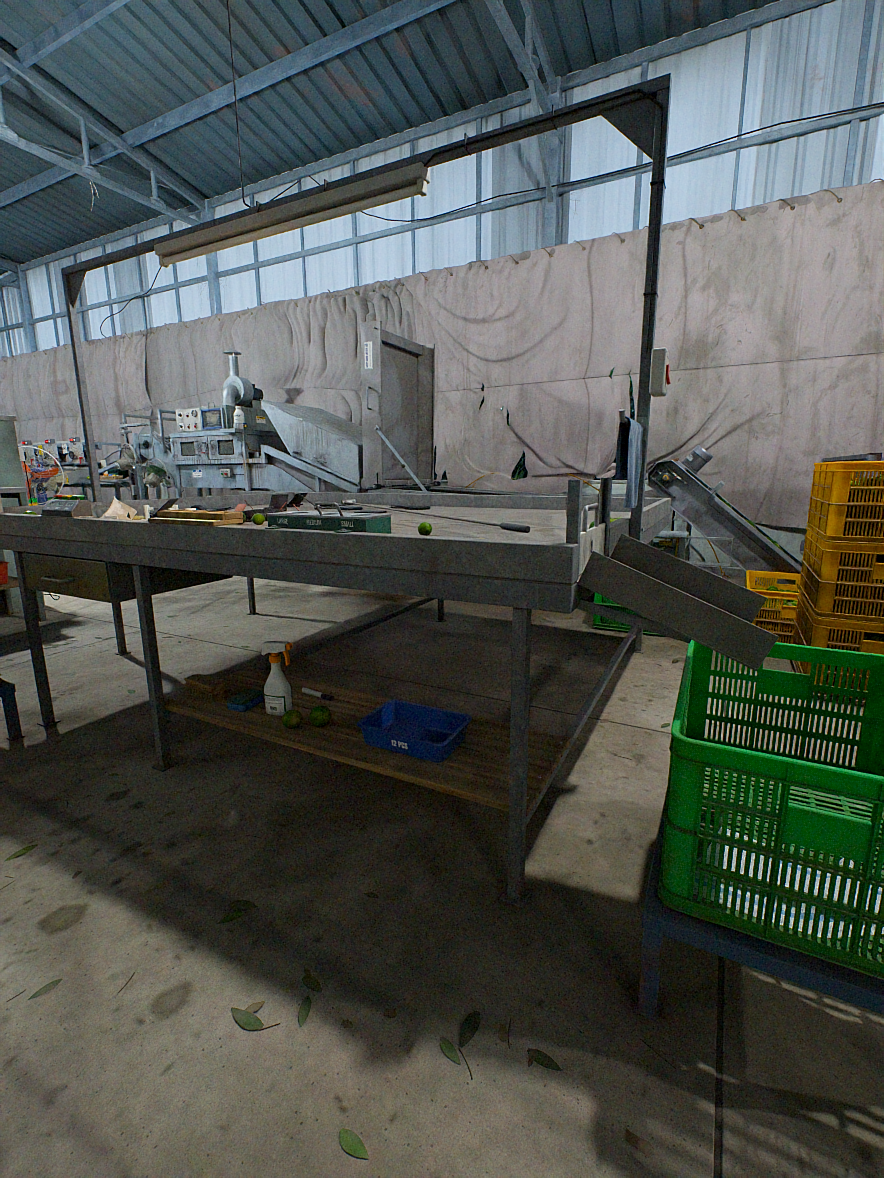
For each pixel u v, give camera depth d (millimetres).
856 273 3904
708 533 3398
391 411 4643
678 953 1031
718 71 4197
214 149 5943
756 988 960
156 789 1583
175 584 1830
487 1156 728
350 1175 710
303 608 3683
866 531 1976
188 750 1804
